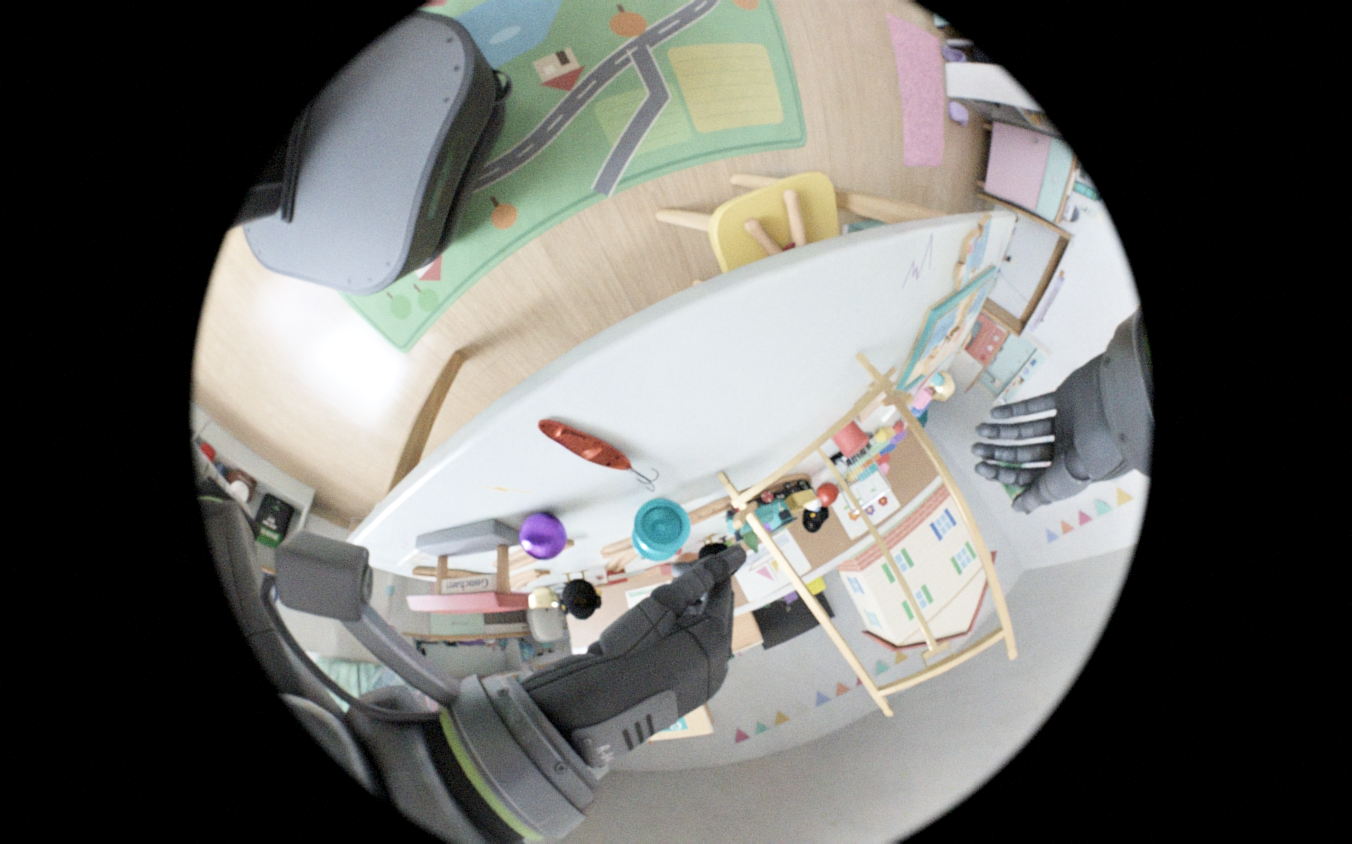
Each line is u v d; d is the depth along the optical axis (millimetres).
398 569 209
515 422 113
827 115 297
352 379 390
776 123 326
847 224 585
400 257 186
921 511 521
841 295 118
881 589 461
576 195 388
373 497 728
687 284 649
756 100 276
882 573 486
